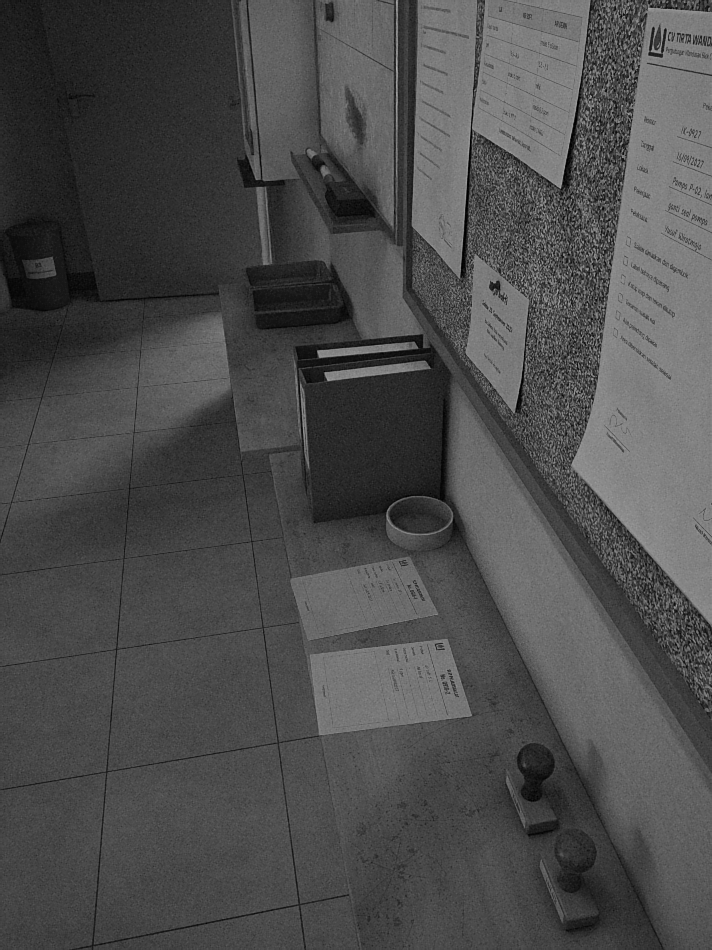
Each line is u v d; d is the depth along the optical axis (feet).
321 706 2.636
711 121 1.349
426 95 2.968
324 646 2.863
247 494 9.350
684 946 1.883
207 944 5.156
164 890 5.456
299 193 7.653
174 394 11.467
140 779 6.186
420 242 3.319
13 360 12.529
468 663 2.781
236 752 6.374
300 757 6.322
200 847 5.710
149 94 12.825
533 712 2.600
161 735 6.526
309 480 3.392
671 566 1.622
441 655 2.811
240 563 8.313
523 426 2.401
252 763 6.285
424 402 3.274
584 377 1.952
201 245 14.184
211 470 9.792
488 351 2.612
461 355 2.939
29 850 5.719
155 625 7.583
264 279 6.085
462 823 2.280
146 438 10.461
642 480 1.718
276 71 5.658
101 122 12.958
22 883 5.518
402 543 3.306
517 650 2.829
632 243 1.647
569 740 2.449
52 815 5.946
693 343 1.478
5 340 13.175
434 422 3.336
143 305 14.325
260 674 7.047
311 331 5.338
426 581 3.140
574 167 1.870
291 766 6.255
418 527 3.429
